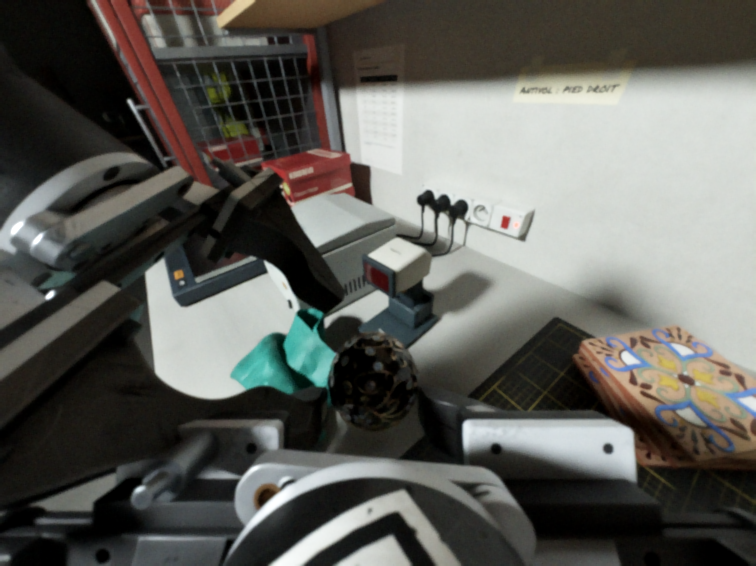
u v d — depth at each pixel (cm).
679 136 34.2
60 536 5.6
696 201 35.5
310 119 104.5
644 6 32.0
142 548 5.3
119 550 5.6
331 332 49.8
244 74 133.3
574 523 5.7
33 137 6.7
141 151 399.8
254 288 62.6
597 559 5.1
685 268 39.2
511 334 46.2
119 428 6.0
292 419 9.1
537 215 52.6
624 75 35.6
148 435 6.3
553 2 37.9
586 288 51.4
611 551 5.2
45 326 5.3
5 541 5.5
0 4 279.8
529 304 51.6
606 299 49.4
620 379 31.8
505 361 41.6
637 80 34.9
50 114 7.2
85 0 309.6
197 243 70.1
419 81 60.2
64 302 6.7
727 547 5.3
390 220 50.4
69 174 6.9
